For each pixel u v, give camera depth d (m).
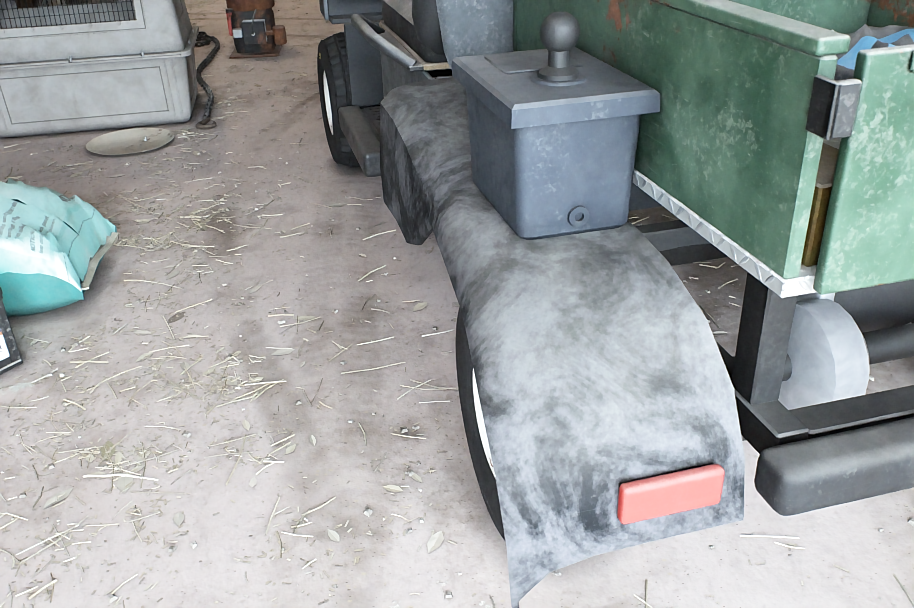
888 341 1.445
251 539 1.433
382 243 2.460
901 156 0.795
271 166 3.075
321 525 1.457
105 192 2.899
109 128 3.535
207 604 1.314
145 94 3.488
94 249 2.277
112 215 2.716
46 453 1.656
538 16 1.405
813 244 0.866
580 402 0.928
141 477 1.580
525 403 0.930
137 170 3.085
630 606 1.284
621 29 1.119
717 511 0.967
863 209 0.812
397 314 2.092
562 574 1.343
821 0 1.647
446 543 1.410
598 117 1.031
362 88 2.690
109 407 1.785
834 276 0.841
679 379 0.954
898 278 0.865
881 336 1.449
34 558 1.410
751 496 1.485
